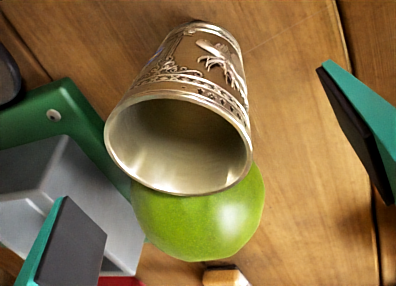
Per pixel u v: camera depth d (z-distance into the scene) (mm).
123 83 180
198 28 143
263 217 246
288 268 295
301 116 178
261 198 173
